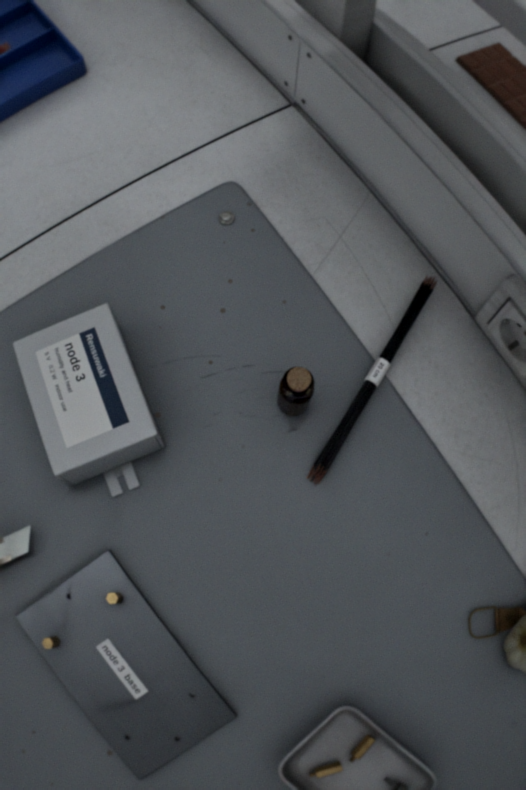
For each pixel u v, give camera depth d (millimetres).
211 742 439
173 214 565
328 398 520
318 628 468
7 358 522
